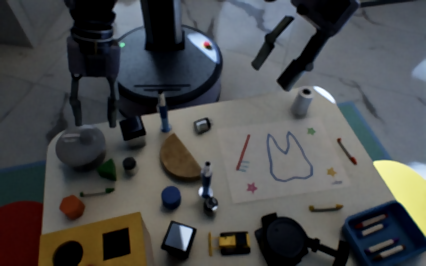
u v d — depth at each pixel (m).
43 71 1.565
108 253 0.589
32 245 0.793
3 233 0.807
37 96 1.466
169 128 0.775
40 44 1.686
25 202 0.859
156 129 0.775
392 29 1.919
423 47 1.826
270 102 0.847
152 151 0.737
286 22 0.445
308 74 1.643
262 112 0.825
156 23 1.221
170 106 1.171
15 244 0.793
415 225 0.617
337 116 0.828
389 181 0.952
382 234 0.641
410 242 0.633
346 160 0.747
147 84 1.197
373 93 1.581
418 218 0.885
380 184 0.712
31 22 1.605
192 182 0.693
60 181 0.680
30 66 1.582
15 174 1.216
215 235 0.626
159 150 0.739
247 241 0.596
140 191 0.675
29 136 1.331
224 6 1.984
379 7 2.061
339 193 0.694
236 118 0.808
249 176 0.708
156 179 0.694
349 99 1.548
